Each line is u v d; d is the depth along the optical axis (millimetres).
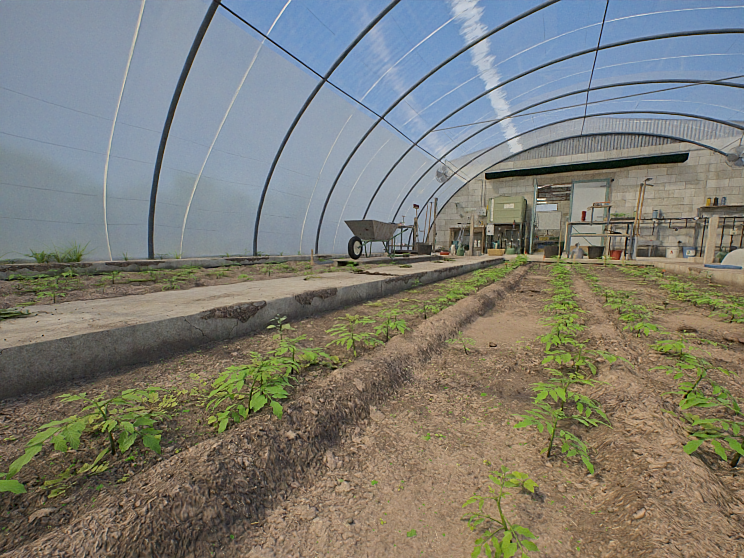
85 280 2498
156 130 3508
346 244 7642
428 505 444
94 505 409
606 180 9108
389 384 781
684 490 427
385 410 687
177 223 4188
